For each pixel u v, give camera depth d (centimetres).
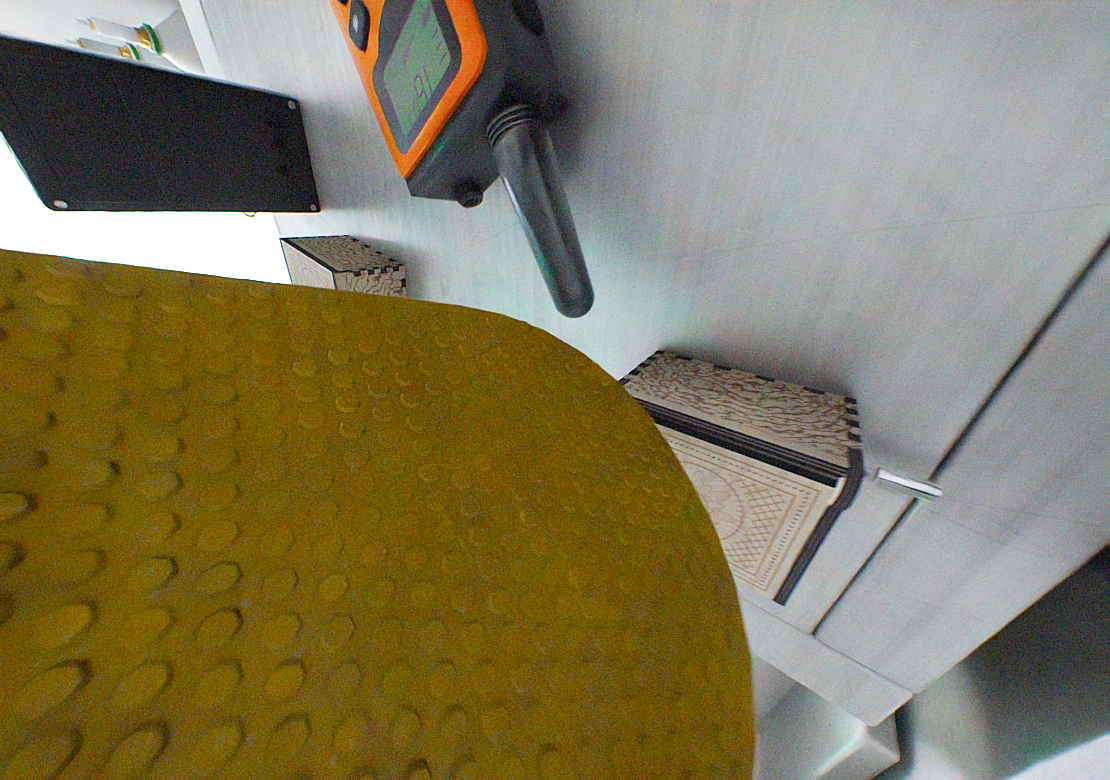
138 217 482.6
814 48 8.1
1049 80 6.6
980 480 9.4
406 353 5.7
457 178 11.7
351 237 23.2
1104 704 10.5
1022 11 6.5
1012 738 12.7
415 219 18.9
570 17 10.8
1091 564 9.3
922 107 7.6
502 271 16.6
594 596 5.1
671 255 11.8
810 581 13.6
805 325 10.4
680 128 10.3
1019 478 9.0
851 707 14.7
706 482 9.8
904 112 7.7
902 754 17.6
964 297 8.3
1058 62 6.5
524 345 7.6
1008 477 9.1
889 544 11.4
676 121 10.3
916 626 11.9
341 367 5.0
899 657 12.7
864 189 8.6
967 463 9.4
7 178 421.8
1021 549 9.5
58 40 110.0
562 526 5.4
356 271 19.0
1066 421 8.1
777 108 8.9
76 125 15.4
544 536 5.1
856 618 13.1
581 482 6.1
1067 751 11.0
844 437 8.6
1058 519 8.8
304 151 22.0
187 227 422.1
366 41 10.4
